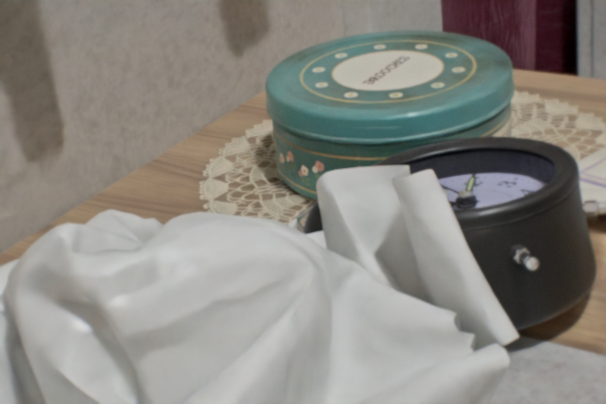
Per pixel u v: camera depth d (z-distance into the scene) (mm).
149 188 624
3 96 571
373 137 558
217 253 377
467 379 365
